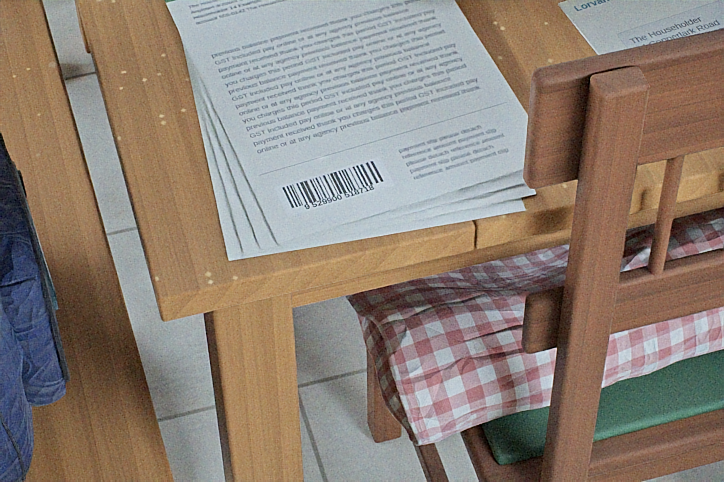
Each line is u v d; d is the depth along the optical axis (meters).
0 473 1.321
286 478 1.380
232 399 1.280
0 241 1.275
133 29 1.288
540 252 1.488
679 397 1.413
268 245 1.135
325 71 1.246
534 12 1.296
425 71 1.243
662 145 1.103
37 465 1.383
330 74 1.244
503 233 1.163
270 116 1.216
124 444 1.396
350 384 1.992
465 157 1.185
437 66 1.247
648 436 1.402
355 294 1.406
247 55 1.259
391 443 1.936
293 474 1.379
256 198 1.165
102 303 1.497
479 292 1.378
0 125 1.647
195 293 1.116
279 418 1.316
